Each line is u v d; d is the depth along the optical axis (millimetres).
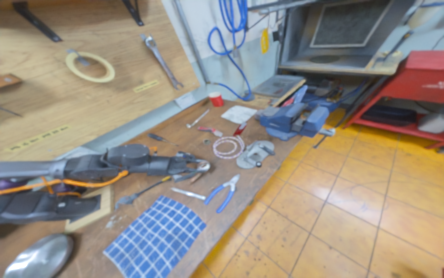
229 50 754
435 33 989
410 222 895
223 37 736
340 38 1175
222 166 505
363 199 1030
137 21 439
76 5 344
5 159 399
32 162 242
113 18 401
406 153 1251
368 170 1185
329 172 1224
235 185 442
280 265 838
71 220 417
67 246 354
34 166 238
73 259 357
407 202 976
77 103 445
